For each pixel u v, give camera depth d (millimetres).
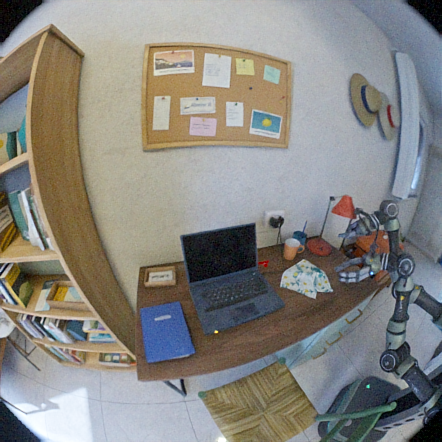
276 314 580
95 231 626
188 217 769
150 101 503
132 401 606
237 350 457
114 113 484
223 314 567
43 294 495
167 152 620
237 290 670
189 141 618
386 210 476
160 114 537
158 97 504
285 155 772
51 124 278
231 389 514
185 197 725
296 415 365
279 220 862
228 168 724
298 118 701
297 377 822
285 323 541
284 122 685
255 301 619
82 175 523
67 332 561
